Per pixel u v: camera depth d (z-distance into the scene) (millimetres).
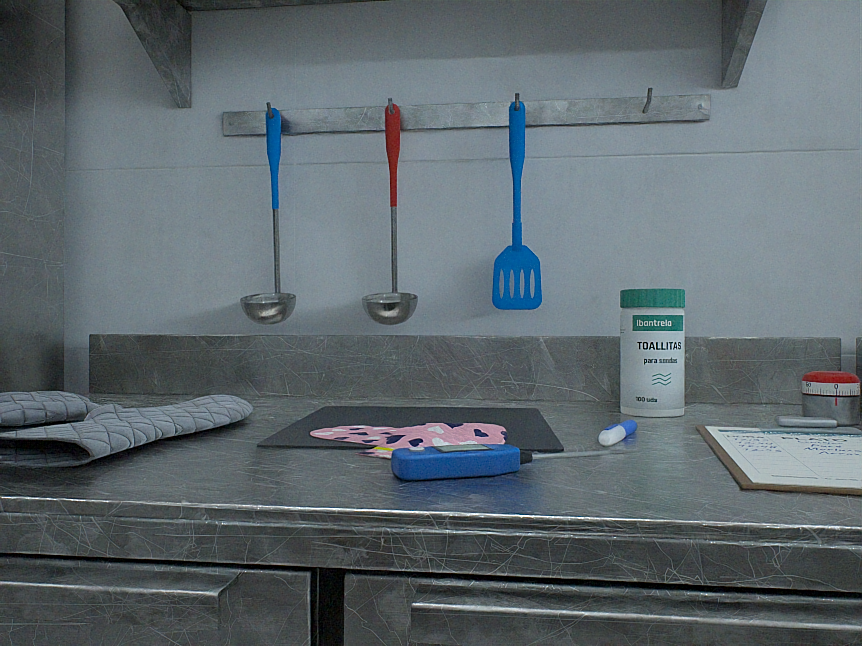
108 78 1289
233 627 492
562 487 540
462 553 468
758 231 1148
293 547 482
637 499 504
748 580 445
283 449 698
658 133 1168
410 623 476
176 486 541
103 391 1227
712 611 431
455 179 1210
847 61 1131
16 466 614
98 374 1228
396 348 1163
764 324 1147
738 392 1096
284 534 483
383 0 1216
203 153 1266
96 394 1215
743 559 446
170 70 1190
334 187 1236
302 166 1244
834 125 1134
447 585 472
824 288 1135
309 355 1181
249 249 1255
